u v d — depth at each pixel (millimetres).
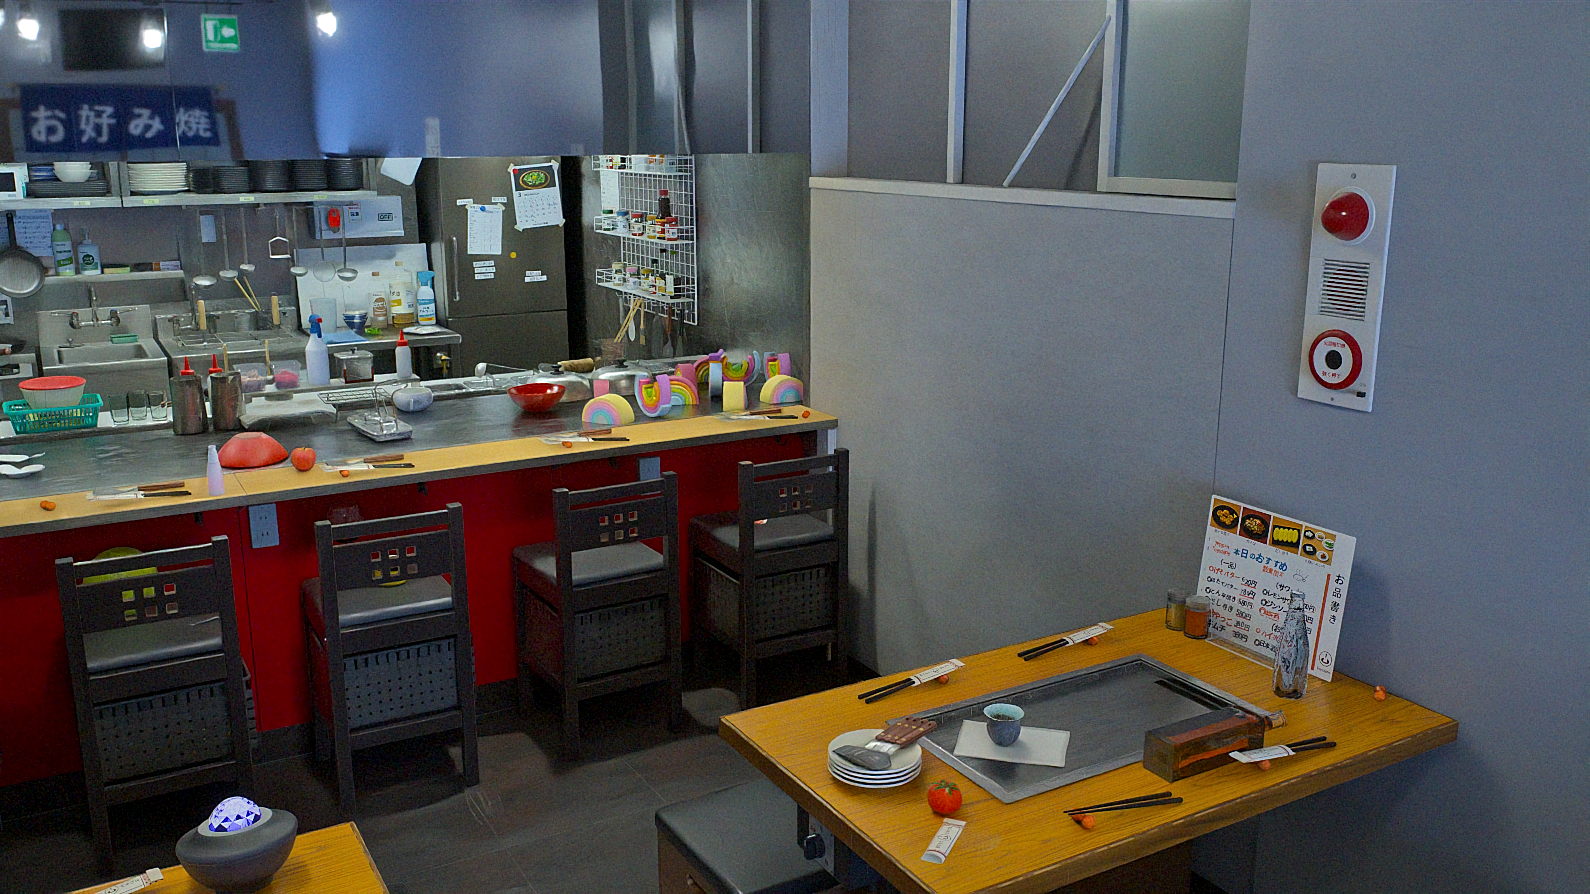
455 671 3612
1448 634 2467
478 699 4084
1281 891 2893
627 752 3848
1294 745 2328
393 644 3463
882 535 4132
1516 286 2275
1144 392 3075
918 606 4003
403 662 3533
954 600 3836
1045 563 3459
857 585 4299
